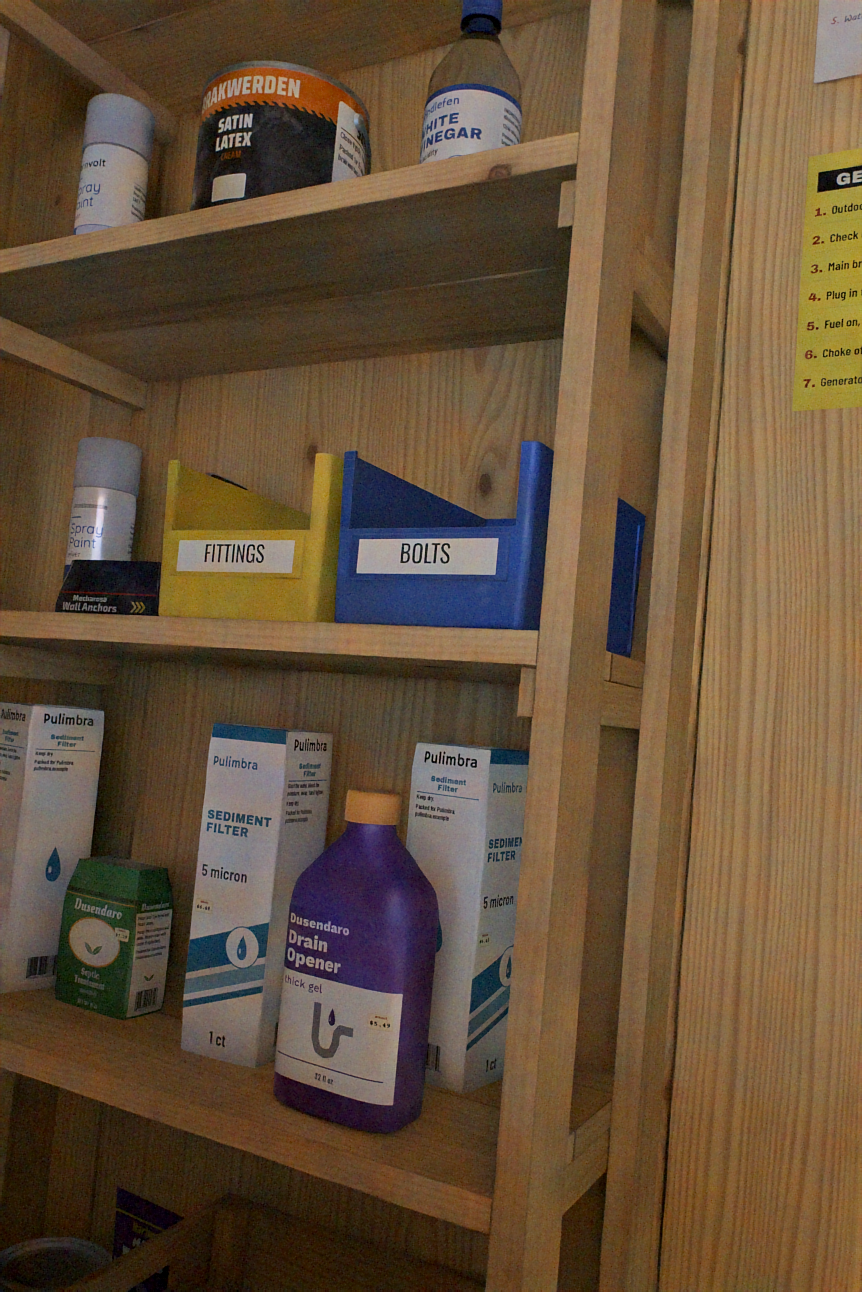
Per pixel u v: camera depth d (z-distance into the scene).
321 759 0.862
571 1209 0.874
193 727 1.120
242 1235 0.974
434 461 1.011
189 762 1.118
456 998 0.794
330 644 0.711
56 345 1.084
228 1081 0.771
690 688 0.865
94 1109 1.132
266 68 0.871
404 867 0.724
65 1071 0.786
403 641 0.684
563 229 0.680
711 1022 0.836
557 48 0.992
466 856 0.803
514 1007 0.619
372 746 1.012
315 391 1.088
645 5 0.690
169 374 1.163
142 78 1.152
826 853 0.808
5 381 1.323
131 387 1.178
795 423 0.852
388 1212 0.954
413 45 1.055
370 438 1.049
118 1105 0.758
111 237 0.853
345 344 1.020
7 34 1.037
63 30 1.074
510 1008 0.620
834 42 0.864
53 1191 1.148
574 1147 0.736
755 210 0.886
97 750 0.997
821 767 0.816
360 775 1.015
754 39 0.902
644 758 0.816
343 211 0.749
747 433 0.870
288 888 0.826
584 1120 0.756
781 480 0.853
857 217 0.841
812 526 0.838
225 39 1.071
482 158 0.692
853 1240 0.773
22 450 1.294
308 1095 0.718
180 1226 0.933
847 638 0.817
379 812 0.731
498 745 0.949
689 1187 0.831
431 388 1.021
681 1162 0.836
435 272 0.838
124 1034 0.856
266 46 1.077
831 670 0.820
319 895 0.731
